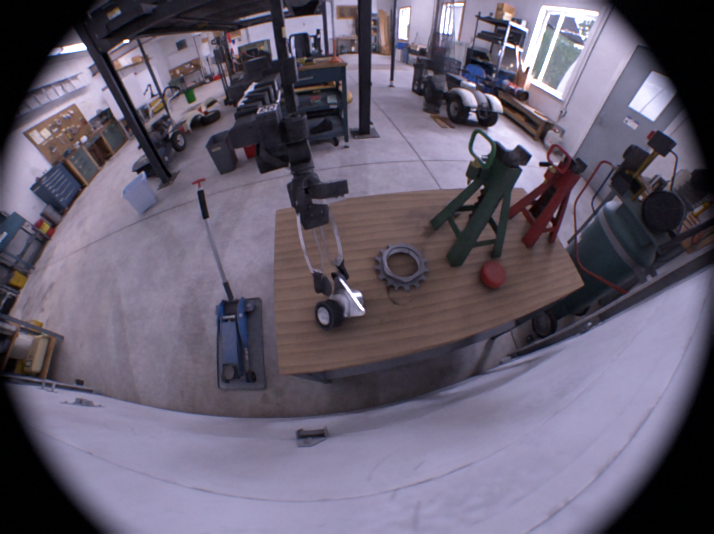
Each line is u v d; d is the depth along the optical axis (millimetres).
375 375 992
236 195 1687
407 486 114
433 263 537
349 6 5109
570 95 1663
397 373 992
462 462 126
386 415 553
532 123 2560
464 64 3095
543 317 959
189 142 2518
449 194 670
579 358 247
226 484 123
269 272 1295
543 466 67
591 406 93
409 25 4864
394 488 114
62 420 134
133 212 1749
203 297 1209
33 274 1345
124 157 2967
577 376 178
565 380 195
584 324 517
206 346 1051
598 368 149
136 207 1598
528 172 1908
